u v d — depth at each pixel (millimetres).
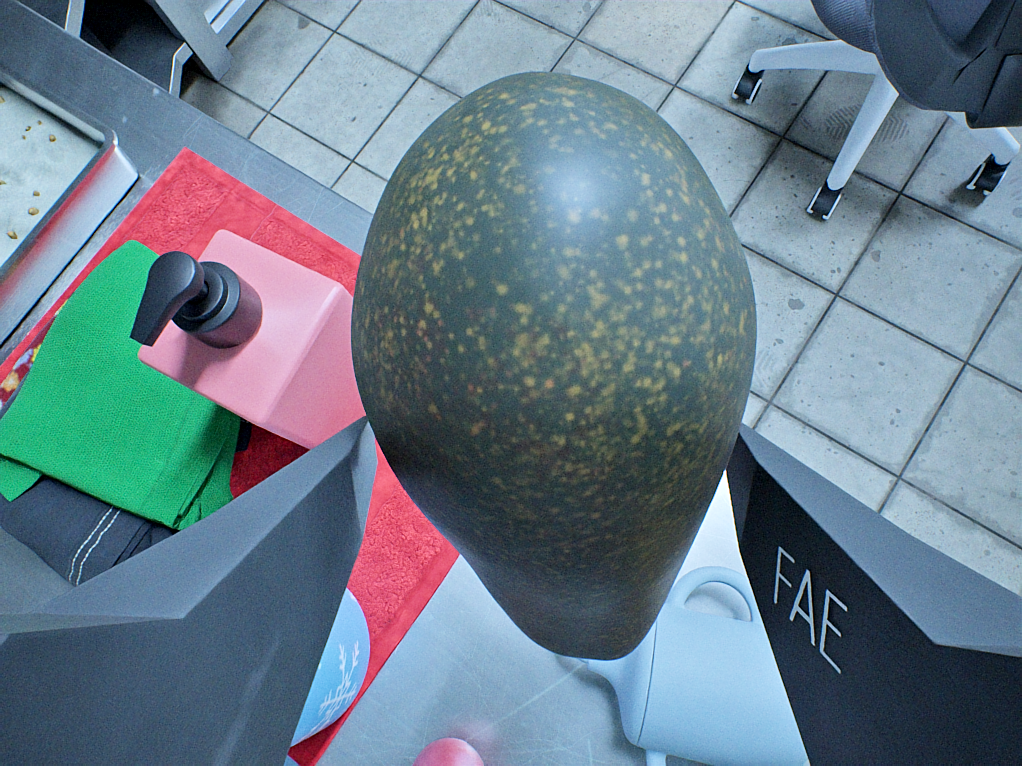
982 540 1220
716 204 93
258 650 89
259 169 525
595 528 96
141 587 78
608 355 82
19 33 589
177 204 520
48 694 57
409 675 418
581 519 94
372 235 99
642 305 82
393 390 95
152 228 517
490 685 411
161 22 1581
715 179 1460
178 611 74
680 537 109
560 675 408
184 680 75
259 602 88
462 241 85
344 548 113
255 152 529
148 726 70
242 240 358
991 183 1338
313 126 1615
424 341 89
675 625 354
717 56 1536
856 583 82
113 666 64
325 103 1628
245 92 1664
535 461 87
